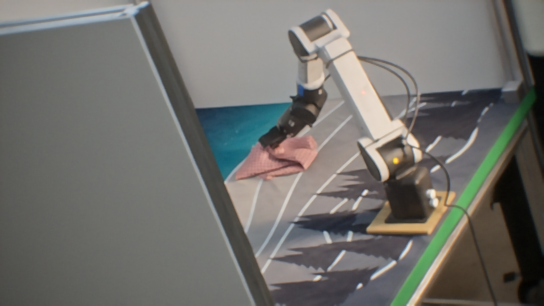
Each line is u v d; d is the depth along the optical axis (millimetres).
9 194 1718
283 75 2788
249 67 2831
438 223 2076
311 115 2313
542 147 2507
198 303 1633
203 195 1495
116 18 1393
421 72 2573
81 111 1525
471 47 2470
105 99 1487
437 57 2529
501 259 3391
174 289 1644
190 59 2919
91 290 1752
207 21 2816
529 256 2921
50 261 1764
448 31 2476
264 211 2352
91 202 1627
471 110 2440
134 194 1568
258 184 2474
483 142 2294
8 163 1675
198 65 2917
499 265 3367
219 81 2911
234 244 1541
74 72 1488
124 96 1465
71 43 1459
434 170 2259
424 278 2047
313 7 2625
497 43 2384
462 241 3548
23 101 1576
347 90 2056
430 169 2269
